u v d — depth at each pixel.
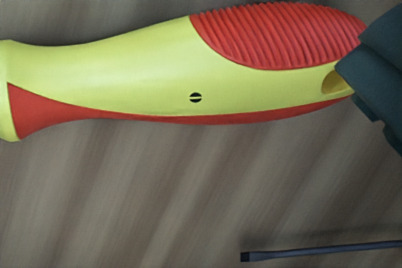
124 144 0.166
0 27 0.143
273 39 0.127
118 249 0.186
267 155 0.174
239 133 0.169
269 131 0.170
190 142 0.168
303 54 0.126
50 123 0.133
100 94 0.129
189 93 0.127
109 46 0.132
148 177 0.173
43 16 0.143
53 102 0.128
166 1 0.145
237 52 0.126
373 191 0.187
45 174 0.167
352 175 0.183
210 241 0.190
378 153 0.179
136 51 0.129
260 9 0.132
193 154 0.171
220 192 0.179
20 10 0.141
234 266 0.197
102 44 0.133
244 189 0.180
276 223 0.189
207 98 0.128
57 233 0.180
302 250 0.184
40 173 0.167
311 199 0.186
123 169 0.170
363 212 0.192
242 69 0.125
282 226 0.190
